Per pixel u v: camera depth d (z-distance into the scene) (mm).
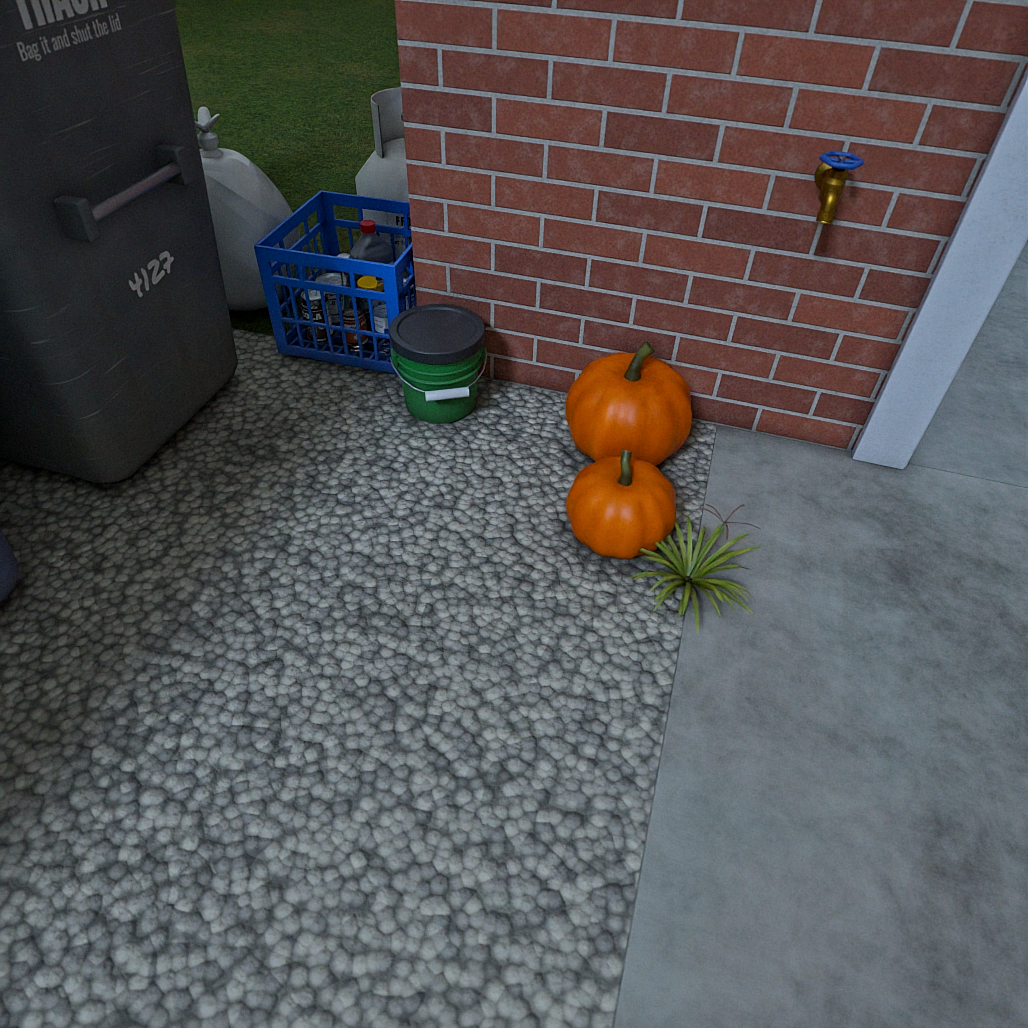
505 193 1398
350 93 3322
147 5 1128
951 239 1206
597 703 1108
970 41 1035
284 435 1547
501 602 1242
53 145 1036
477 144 1350
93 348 1214
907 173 1173
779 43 1107
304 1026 806
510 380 1698
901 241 1245
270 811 978
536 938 876
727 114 1194
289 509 1389
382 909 895
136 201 1218
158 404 1413
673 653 1176
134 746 1038
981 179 1125
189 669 1132
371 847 948
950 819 991
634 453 1387
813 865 944
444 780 1015
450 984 839
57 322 1130
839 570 1312
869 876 935
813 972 856
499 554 1320
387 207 1768
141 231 1248
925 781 1029
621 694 1120
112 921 876
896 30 1053
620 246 1402
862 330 1370
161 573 1268
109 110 1114
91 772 1009
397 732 1065
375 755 1039
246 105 3165
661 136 1247
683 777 1027
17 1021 800
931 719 1100
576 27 1174
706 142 1232
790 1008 829
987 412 1670
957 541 1371
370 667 1143
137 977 835
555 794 1005
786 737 1074
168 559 1292
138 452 1394
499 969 852
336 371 1721
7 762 1015
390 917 889
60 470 1377
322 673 1133
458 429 1575
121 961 846
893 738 1076
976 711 1112
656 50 1162
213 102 3188
